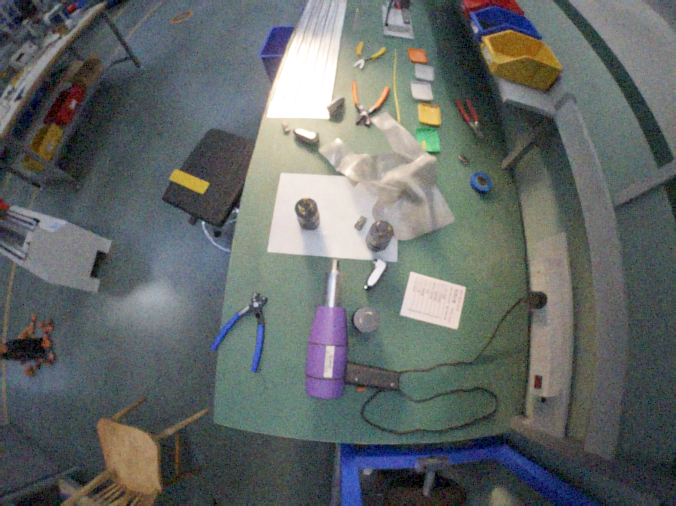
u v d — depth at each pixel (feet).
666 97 0.599
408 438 1.613
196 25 6.954
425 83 2.445
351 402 1.695
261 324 1.794
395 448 2.823
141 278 4.525
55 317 4.212
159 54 6.527
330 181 2.137
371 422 1.653
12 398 3.438
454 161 2.210
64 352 4.006
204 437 3.757
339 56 2.594
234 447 3.733
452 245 2.001
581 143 1.192
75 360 3.981
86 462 3.294
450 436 1.607
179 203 2.808
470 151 2.247
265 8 7.081
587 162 1.160
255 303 1.829
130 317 4.310
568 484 0.941
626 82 0.844
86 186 5.134
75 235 3.702
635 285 0.923
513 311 1.857
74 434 3.468
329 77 2.478
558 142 1.601
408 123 2.317
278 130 2.286
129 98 5.950
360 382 1.596
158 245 4.709
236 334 1.815
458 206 2.091
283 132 2.279
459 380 1.726
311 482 3.581
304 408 1.680
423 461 1.582
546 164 1.778
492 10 1.441
